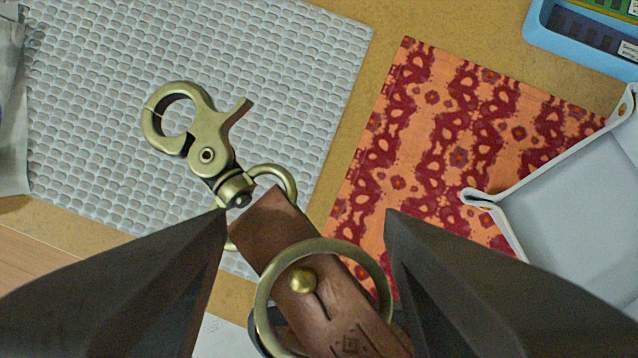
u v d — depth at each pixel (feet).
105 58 1.585
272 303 1.395
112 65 1.593
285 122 1.588
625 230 1.561
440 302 0.335
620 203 1.572
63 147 1.553
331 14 1.630
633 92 1.532
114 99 1.569
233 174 0.503
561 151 1.602
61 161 1.537
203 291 0.413
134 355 0.361
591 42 1.634
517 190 1.569
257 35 1.612
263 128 1.583
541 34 1.562
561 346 0.233
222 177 0.498
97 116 1.567
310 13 1.639
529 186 1.570
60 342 0.231
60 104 1.570
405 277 0.415
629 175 1.586
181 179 1.543
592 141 1.599
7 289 3.888
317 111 1.596
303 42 1.615
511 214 1.556
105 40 1.603
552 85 1.635
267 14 1.623
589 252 1.548
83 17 1.600
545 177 1.575
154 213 1.533
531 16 1.580
